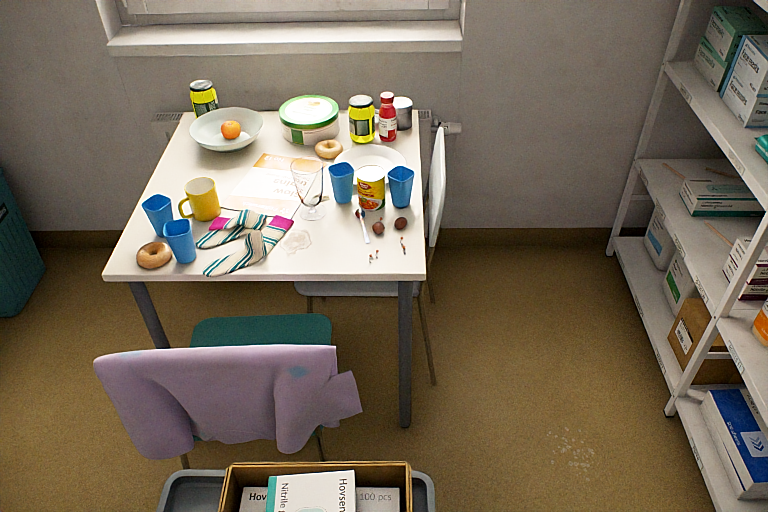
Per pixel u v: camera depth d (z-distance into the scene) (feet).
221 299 8.003
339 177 5.241
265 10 6.817
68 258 8.653
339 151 6.027
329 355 3.973
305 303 7.923
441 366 7.136
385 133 6.170
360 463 2.996
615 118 7.287
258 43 6.583
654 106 6.883
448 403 6.759
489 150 7.619
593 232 8.488
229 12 6.908
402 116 6.294
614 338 7.398
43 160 7.800
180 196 5.625
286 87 7.072
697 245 6.174
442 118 7.322
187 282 8.250
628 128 7.377
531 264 8.393
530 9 6.422
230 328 5.670
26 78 7.025
